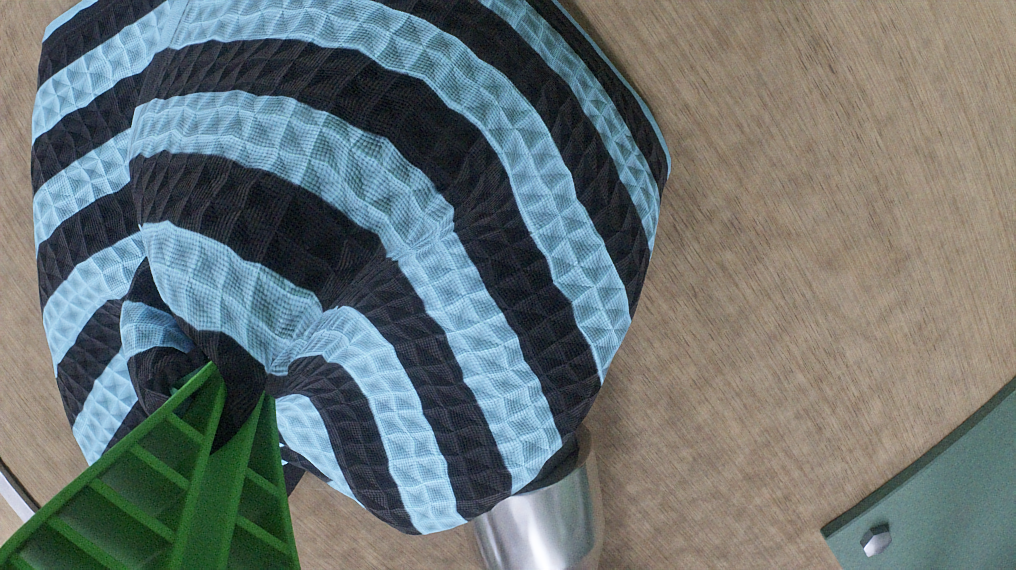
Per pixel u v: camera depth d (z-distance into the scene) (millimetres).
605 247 177
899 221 226
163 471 86
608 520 266
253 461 112
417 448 186
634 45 196
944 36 199
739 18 195
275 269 113
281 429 194
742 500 268
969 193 224
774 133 210
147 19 175
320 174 120
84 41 171
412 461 187
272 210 115
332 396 186
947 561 295
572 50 173
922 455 271
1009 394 256
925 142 215
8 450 233
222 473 102
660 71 200
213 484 102
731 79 202
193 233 115
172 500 89
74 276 181
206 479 105
